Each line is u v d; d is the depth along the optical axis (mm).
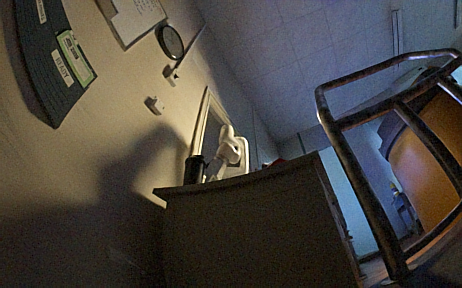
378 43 2796
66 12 421
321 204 352
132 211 356
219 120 1635
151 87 875
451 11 2831
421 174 696
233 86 2386
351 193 1997
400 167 907
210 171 689
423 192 609
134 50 841
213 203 437
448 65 370
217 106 1599
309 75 2826
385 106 355
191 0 2067
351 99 3204
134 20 900
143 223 355
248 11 2307
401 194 1185
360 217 1600
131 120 637
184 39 1525
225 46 2447
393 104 354
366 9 2521
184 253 258
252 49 2519
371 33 2698
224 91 1984
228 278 176
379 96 3258
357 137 2750
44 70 234
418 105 964
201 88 1478
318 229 291
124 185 413
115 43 709
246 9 2293
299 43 2583
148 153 637
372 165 2196
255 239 307
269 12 2350
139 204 415
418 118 288
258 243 294
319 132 3188
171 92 1042
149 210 437
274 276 182
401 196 1177
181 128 975
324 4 2406
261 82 2751
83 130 367
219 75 2045
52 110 226
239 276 187
